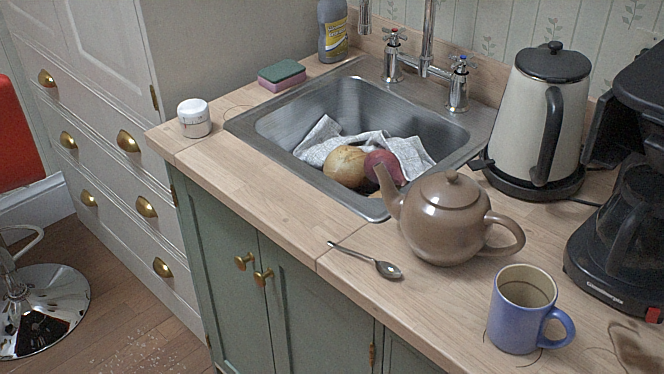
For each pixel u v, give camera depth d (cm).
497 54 128.3
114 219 203.4
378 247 98.7
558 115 91.3
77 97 173.0
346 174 122.6
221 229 129.0
